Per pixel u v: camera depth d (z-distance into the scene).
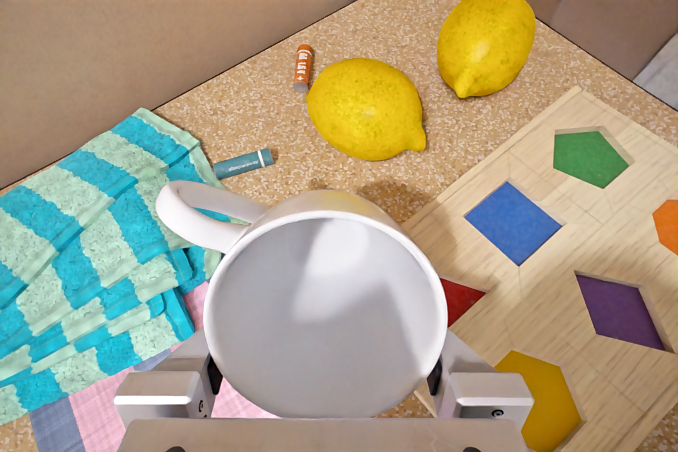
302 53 0.365
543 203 0.292
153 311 0.266
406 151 0.331
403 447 0.105
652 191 0.290
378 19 0.399
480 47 0.295
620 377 0.241
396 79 0.276
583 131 0.322
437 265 0.277
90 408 0.261
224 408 0.256
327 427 0.109
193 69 0.390
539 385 0.248
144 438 0.106
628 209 0.286
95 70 0.336
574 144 0.318
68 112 0.349
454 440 0.107
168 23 0.342
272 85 0.370
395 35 0.388
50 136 0.356
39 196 0.297
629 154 0.304
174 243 0.280
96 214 0.286
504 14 0.292
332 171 0.327
